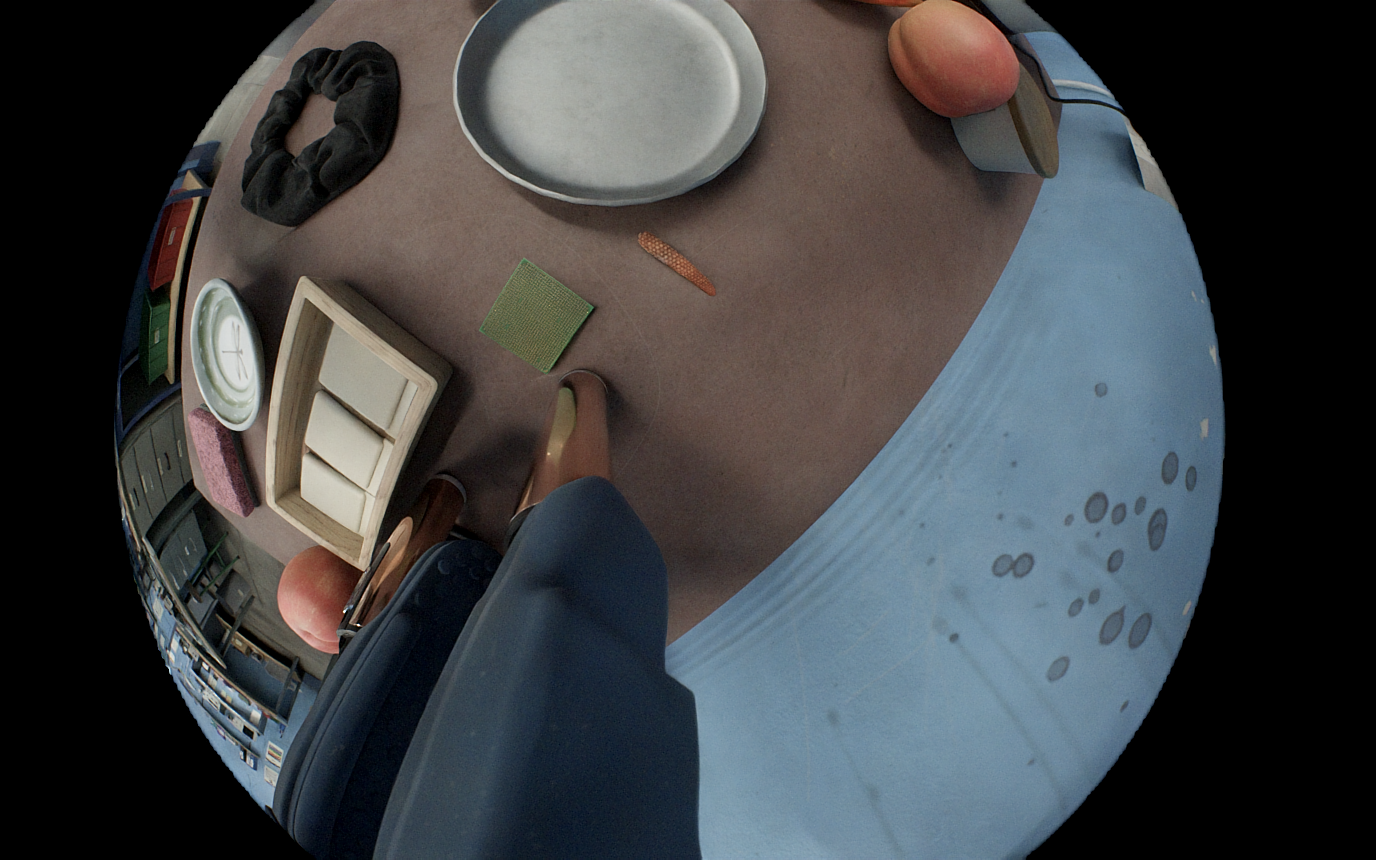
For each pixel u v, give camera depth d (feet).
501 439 0.522
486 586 0.180
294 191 0.211
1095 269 0.312
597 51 0.256
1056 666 0.203
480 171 0.327
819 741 0.463
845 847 0.244
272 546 0.477
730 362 0.550
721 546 0.767
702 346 0.526
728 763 0.563
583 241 0.412
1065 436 0.358
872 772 0.340
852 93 0.343
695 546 0.745
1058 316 0.417
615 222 0.409
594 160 0.341
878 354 0.610
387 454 0.441
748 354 0.550
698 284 0.461
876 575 0.604
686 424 0.587
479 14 0.181
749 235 0.454
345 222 0.290
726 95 0.317
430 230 0.346
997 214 0.495
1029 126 0.208
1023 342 0.497
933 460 0.618
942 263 0.537
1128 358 0.233
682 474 0.637
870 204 0.455
